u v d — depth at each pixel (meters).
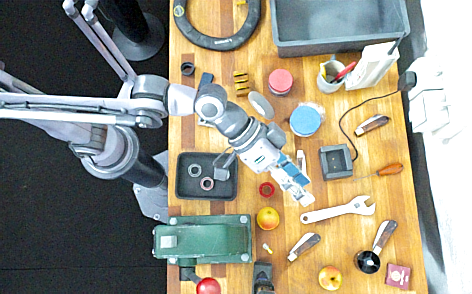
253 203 1.081
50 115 0.571
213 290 0.523
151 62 2.113
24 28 2.201
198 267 1.049
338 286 0.973
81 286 1.862
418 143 1.221
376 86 1.142
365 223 1.053
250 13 1.190
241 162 1.110
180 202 1.092
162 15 2.176
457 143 0.951
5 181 2.002
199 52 1.197
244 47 1.193
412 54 1.251
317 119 1.086
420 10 1.144
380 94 1.136
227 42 1.170
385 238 1.028
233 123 0.611
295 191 0.660
